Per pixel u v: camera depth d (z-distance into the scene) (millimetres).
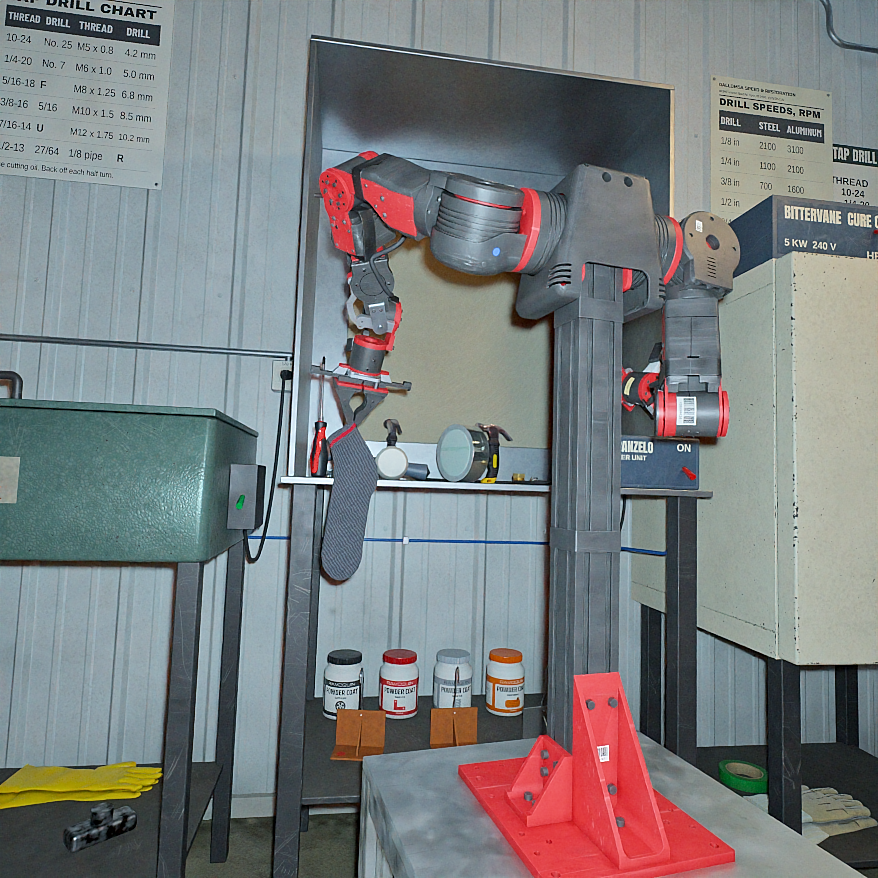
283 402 1483
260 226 1632
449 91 1370
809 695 1779
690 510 1146
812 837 1211
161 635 1524
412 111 1449
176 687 931
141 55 1594
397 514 1615
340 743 1225
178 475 941
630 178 721
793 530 1091
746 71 1892
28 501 907
